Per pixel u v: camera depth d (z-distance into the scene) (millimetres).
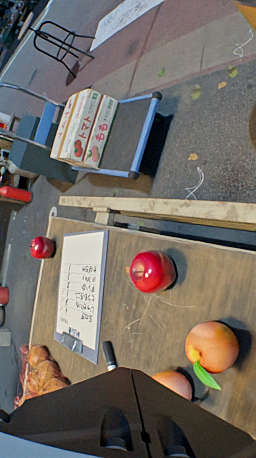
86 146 1489
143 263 420
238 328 352
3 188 2791
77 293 680
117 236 599
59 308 742
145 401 76
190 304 423
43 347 768
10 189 2826
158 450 50
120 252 581
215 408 349
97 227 666
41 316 841
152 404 75
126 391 82
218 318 380
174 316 443
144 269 418
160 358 448
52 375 674
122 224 797
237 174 1102
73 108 1521
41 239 791
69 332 682
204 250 421
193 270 431
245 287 357
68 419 56
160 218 907
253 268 352
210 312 392
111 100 1498
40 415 55
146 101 1342
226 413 334
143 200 597
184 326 424
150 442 54
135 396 79
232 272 377
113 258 597
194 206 487
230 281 376
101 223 716
